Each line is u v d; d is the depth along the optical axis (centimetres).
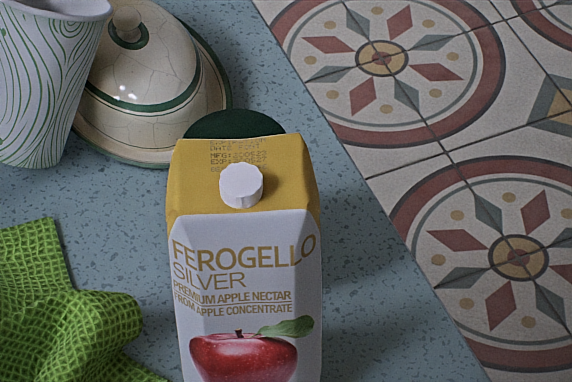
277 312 78.3
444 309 93.1
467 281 190.3
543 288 189.5
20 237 96.7
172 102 98.9
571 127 207.8
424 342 91.4
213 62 105.8
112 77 99.1
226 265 75.2
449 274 191.1
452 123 208.5
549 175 202.0
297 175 74.7
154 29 101.5
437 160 204.0
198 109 100.8
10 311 91.5
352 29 221.2
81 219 98.1
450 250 193.7
